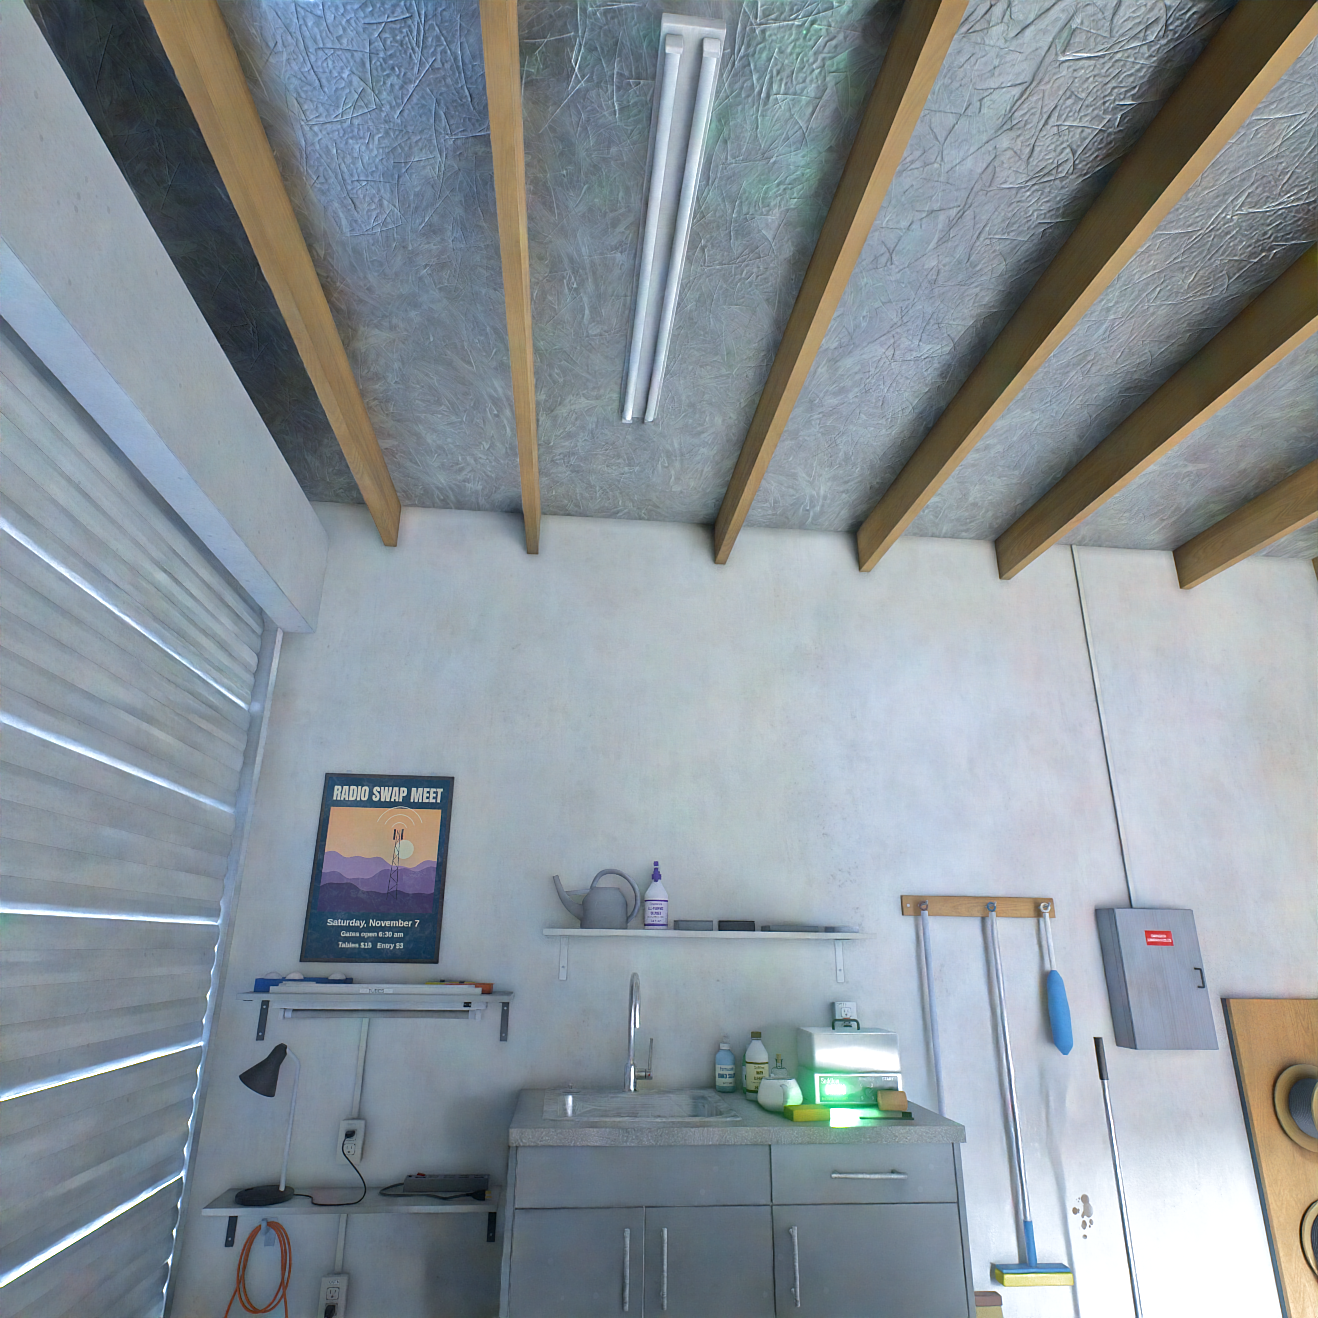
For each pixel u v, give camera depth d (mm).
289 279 1990
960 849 3119
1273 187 1903
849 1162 2224
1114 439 2789
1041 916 3051
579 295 2247
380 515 3049
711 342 2415
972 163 1854
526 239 2026
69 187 1496
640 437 2872
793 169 1874
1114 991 2967
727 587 3373
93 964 1961
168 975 2353
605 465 3043
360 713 3065
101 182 1592
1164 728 3360
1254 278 2160
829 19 1570
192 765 2473
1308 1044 2969
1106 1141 2843
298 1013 2652
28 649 1706
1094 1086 2896
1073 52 1622
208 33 1525
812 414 2736
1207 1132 2884
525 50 1632
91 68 1677
